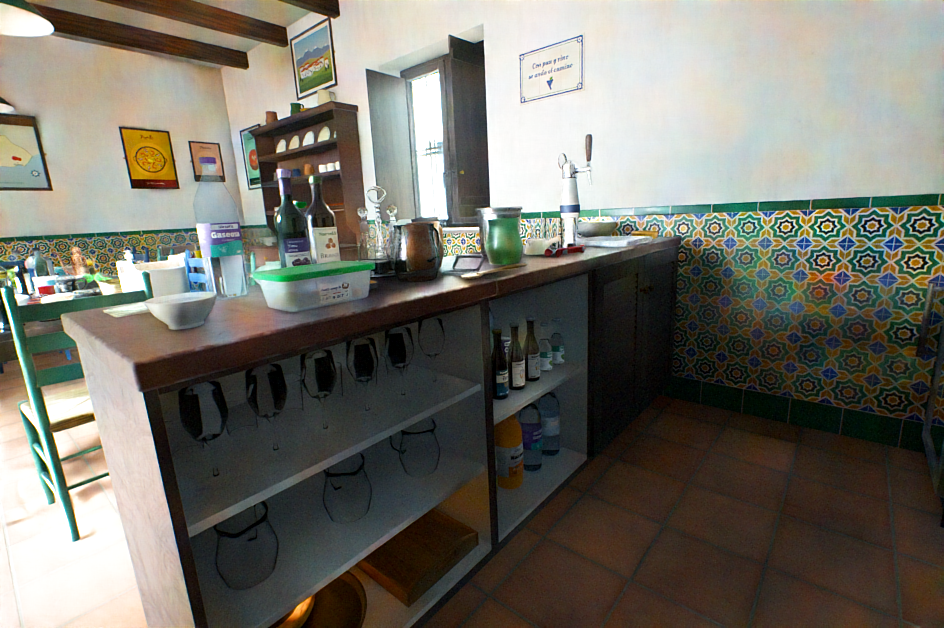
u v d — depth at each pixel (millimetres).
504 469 1543
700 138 2216
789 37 1922
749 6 1990
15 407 2884
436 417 1382
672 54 2224
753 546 1429
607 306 1757
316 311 860
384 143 3584
